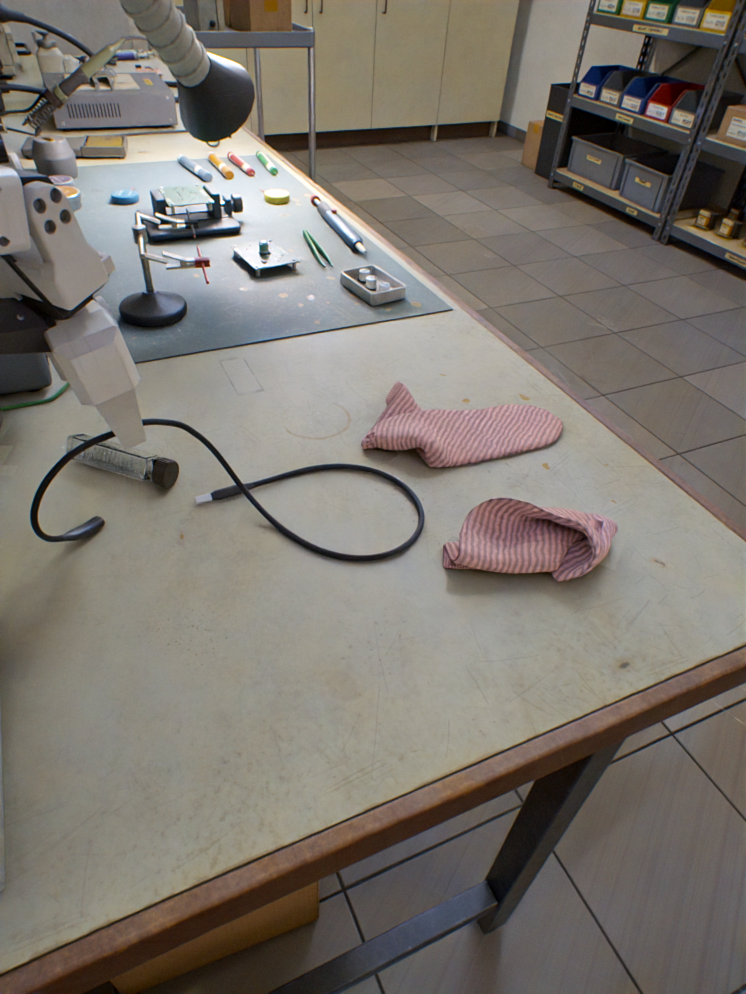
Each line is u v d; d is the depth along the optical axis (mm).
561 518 446
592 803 1124
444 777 347
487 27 4115
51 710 364
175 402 595
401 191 3608
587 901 1011
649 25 2957
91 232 887
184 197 885
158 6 671
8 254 316
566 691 387
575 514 463
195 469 526
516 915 992
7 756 344
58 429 558
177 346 667
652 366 2267
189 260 635
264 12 2049
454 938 966
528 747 360
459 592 441
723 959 965
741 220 3092
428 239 3080
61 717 361
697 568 467
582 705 381
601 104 3297
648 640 418
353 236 869
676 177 3008
